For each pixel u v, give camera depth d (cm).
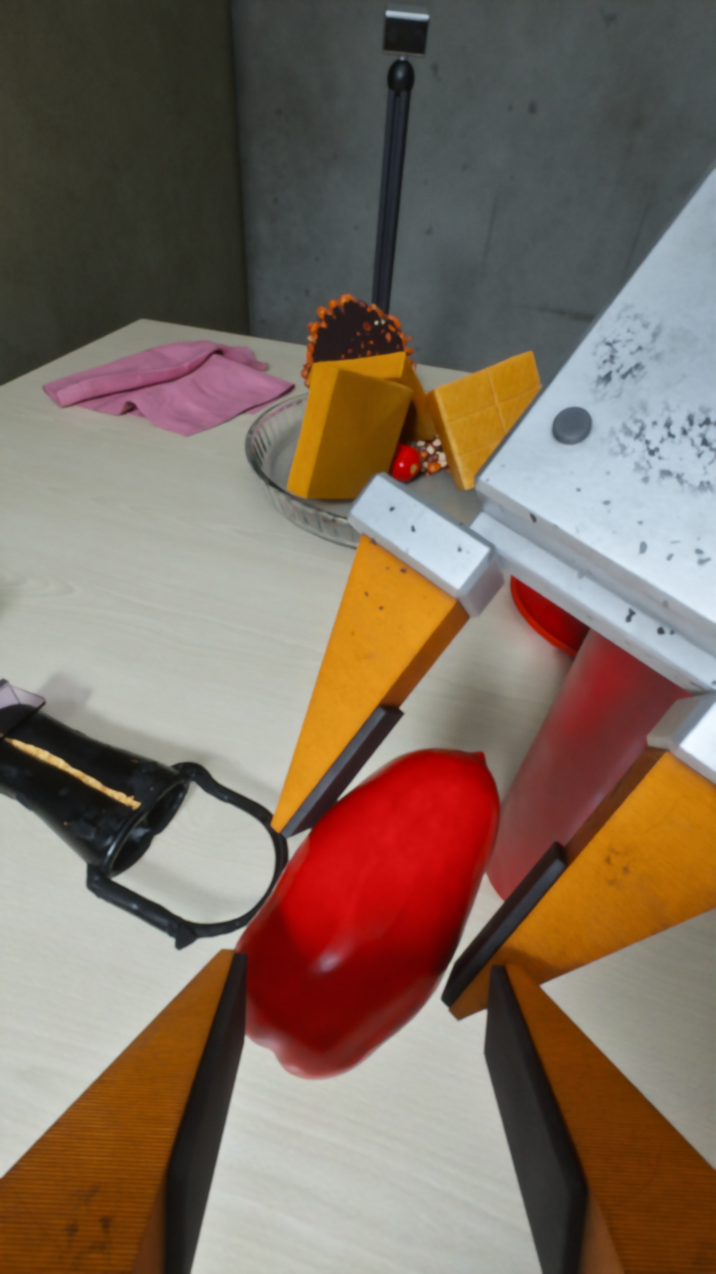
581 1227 5.6
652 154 110.7
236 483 49.8
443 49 108.2
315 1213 17.7
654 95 105.4
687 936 24.5
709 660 9.0
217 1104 6.9
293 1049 9.2
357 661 10.7
